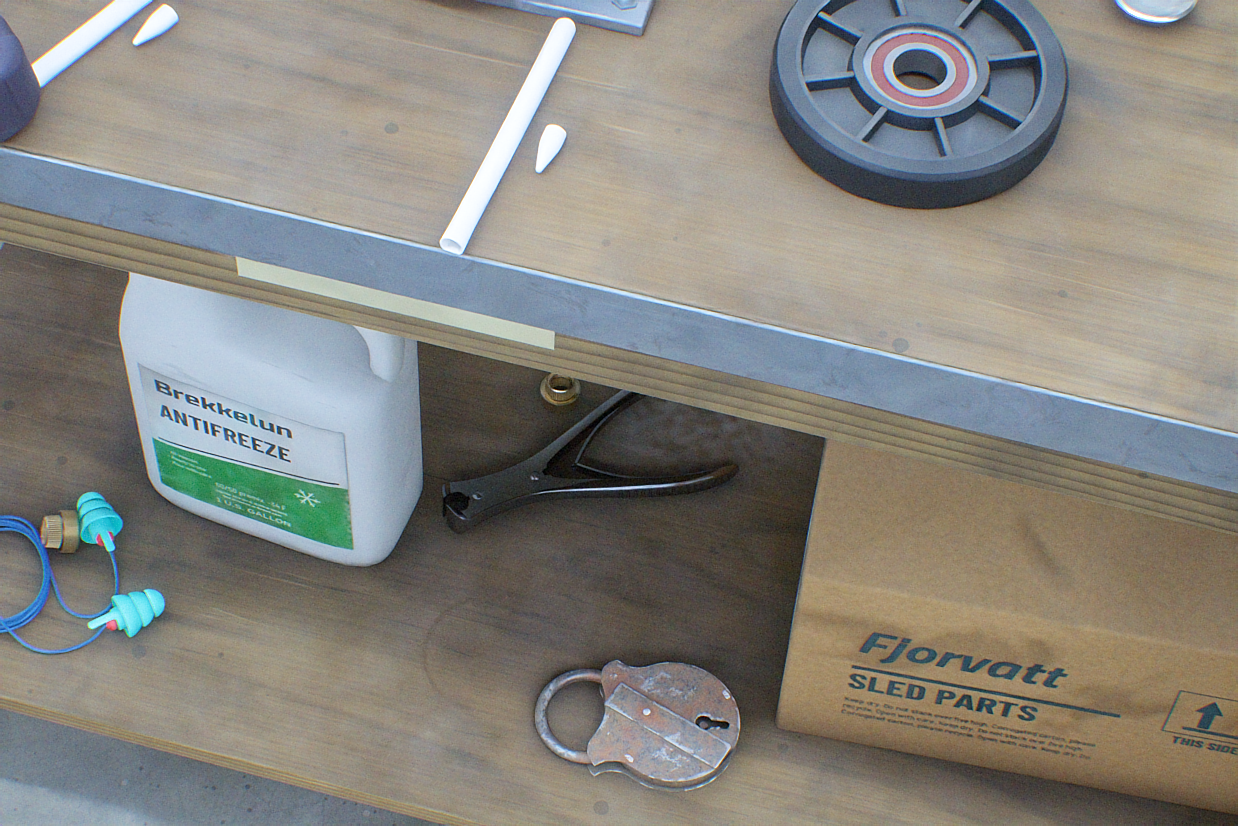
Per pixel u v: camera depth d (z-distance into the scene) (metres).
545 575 1.813
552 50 1.185
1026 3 1.189
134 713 1.746
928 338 1.112
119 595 1.766
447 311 1.232
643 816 1.713
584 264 1.130
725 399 1.230
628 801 1.718
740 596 1.807
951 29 1.181
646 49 1.200
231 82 1.183
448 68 1.191
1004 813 1.720
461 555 1.821
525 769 1.730
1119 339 1.114
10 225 1.274
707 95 1.185
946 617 1.588
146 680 1.760
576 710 1.755
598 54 1.197
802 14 1.182
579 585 1.809
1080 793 1.729
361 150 1.163
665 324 1.131
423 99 1.180
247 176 1.153
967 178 1.134
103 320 1.926
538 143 1.167
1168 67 1.201
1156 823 1.718
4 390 1.889
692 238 1.139
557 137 1.158
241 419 1.693
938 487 1.621
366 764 1.729
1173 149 1.174
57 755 1.995
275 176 1.153
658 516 1.842
